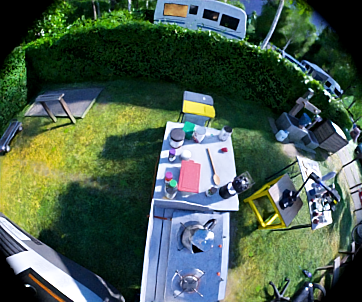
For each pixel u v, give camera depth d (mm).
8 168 1127
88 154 1589
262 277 1077
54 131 1663
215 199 752
